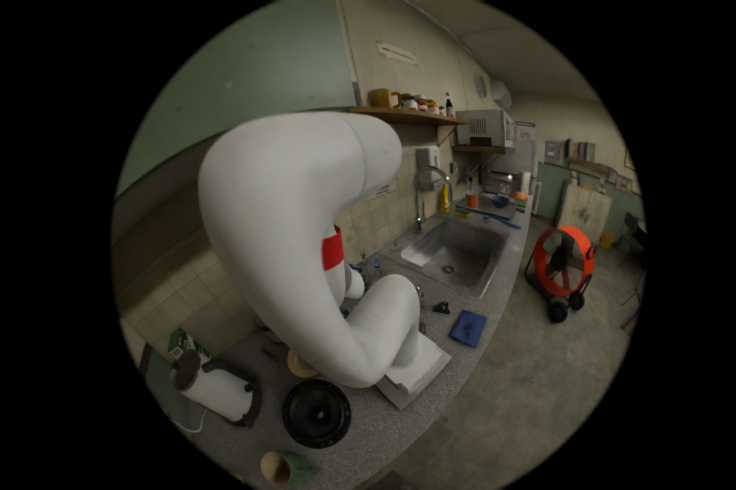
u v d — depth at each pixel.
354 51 0.403
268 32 0.087
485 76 1.224
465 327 0.425
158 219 0.223
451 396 0.287
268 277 0.061
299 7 0.078
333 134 0.076
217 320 0.412
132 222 0.139
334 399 0.275
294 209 0.063
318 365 0.105
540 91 1.263
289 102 0.173
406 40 0.497
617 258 1.062
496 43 0.593
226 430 0.190
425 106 0.598
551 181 2.001
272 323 0.078
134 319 0.157
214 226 0.051
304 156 0.063
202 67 0.062
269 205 0.055
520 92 1.555
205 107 0.099
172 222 0.260
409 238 0.894
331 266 0.210
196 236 0.323
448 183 0.652
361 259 0.804
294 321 0.074
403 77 0.600
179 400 0.183
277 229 0.059
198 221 0.323
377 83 0.538
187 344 0.280
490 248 0.862
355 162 0.091
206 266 0.363
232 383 0.254
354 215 0.700
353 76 0.463
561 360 0.703
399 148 0.138
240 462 0.122
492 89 1.384
